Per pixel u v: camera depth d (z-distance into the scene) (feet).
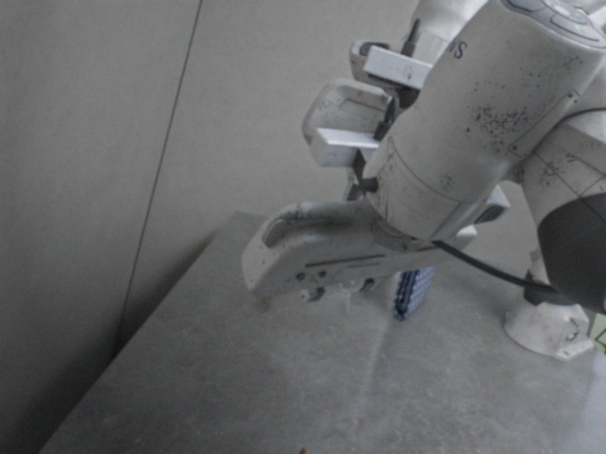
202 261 2.691
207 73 3.790
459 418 1.955
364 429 1.717
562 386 2.504
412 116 0.918
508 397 2.234
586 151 0.850
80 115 2.334
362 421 1.757
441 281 3.613
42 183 2.161
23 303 2.281
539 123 0.821
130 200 3.358
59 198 2.353
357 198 1.386
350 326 2.463
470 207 0.966
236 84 3.876
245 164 4.007
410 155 0.895
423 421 1.865
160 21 3.009
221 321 2.138
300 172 4.173
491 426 1.966
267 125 4.013
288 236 0.923
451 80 0.813
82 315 3.062
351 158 1.202
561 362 2.801
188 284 2.381
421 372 2.224
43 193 2.193
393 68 1.274
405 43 1.312
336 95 1.457
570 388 2.508
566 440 2.026
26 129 1.931
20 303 2.253
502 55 0.751
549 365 2.712
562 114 0.855
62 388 3.059
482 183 0.925
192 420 1.516
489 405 2.118
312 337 2.240
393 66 1.274
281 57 3.957
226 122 3.900
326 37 4.051
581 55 0.749
